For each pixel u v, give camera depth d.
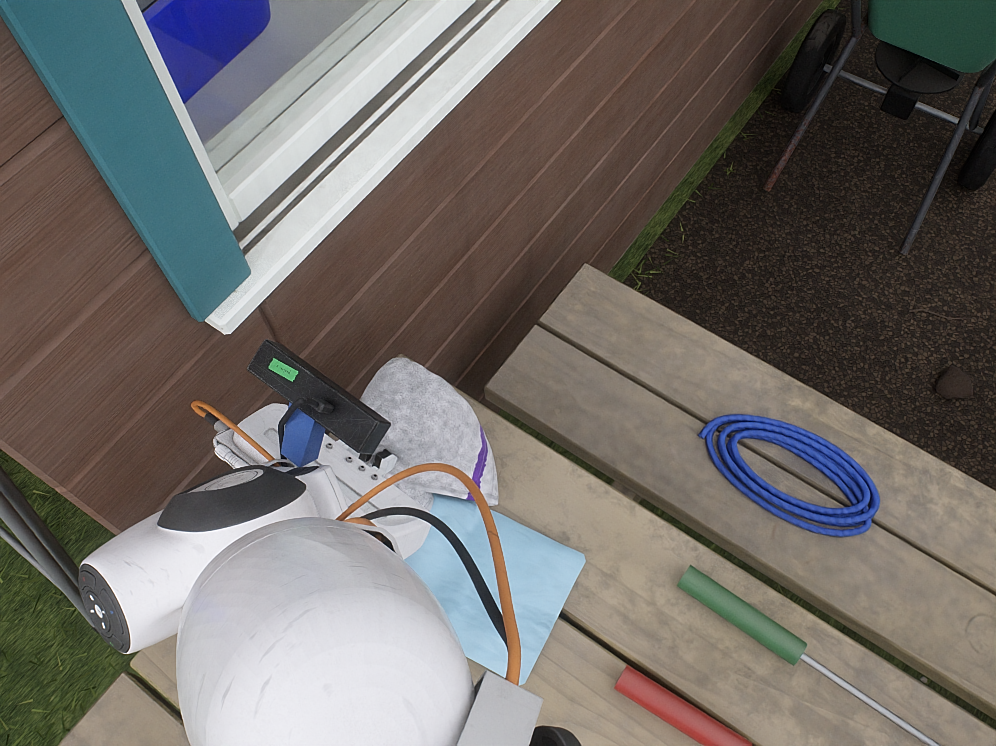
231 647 0.286
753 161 2.104
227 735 0.269
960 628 1.142
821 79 2.160
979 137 2.044
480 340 1.488
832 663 0.832
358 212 0.955
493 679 0.302
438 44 0.968
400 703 0.274
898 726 0.803
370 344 1.146
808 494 1.238
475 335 1.456
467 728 0.283
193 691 0.297
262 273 0.826
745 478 1.233
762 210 2.032
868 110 2.174
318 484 0.680
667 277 1.950
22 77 0.541
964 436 1.746
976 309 1.887
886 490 1.237
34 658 1.589
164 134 0.643
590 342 1.368
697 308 1.909
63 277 0.653
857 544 1.201
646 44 1.422
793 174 2.081
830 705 0.814
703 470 1.260
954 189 2.047
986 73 1.661
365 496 0.599
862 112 2.171
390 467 0.855
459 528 0.899
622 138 1.564
